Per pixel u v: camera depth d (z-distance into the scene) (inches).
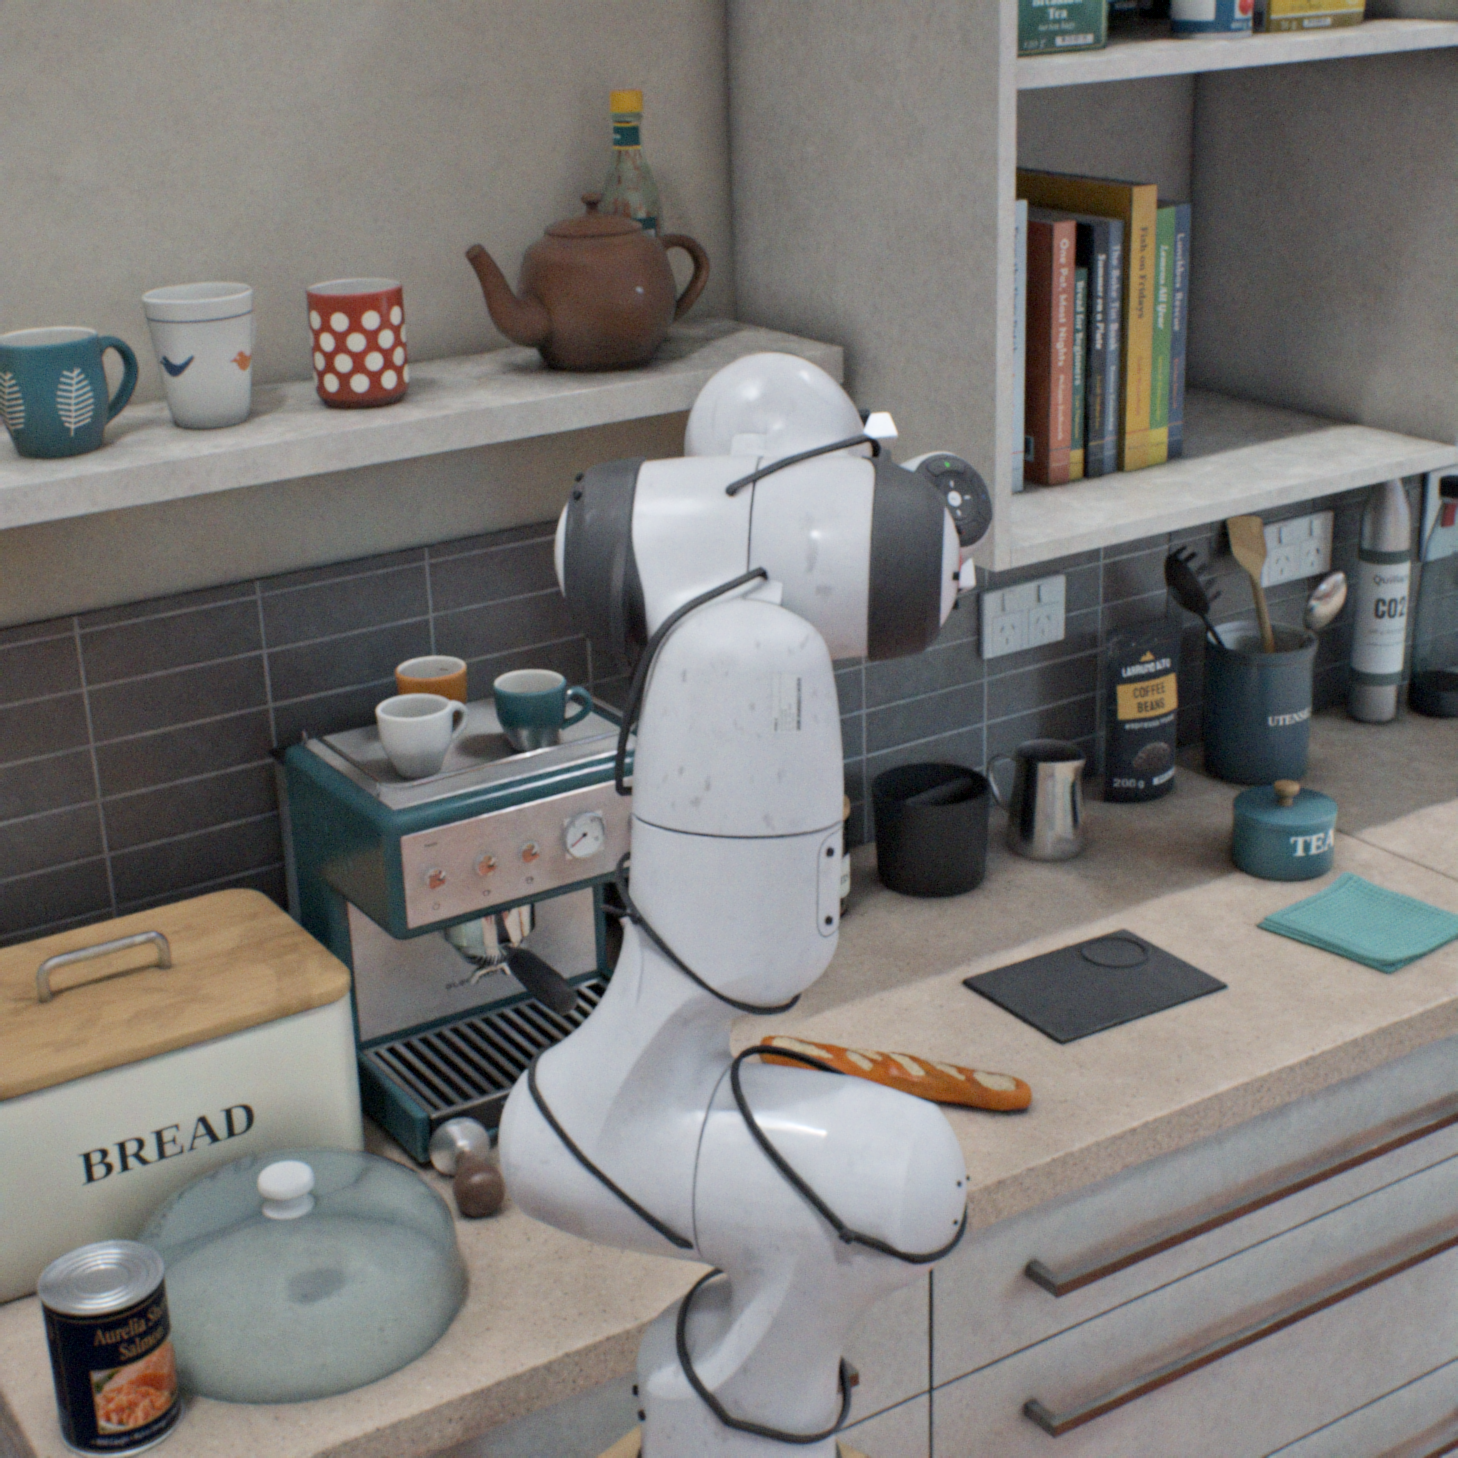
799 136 82.17
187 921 76.92
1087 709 103.86
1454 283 87.33
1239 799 95.42
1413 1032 83.25
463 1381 64.62
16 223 72.90
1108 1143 75.93
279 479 71.15
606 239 77.25
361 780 74.23
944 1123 47.19
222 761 81.55
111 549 77.54
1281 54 79.10
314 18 76.25
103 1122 69.00
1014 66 72.56
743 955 45.57
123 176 74.30
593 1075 47.36
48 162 72.91
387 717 73.34
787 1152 46.17
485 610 85.62
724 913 45.42
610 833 75.65
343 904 77.11
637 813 46.51
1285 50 79.15
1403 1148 86.57
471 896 73.40
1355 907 90.76
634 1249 48.37
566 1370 65.98
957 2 73.31
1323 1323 86.91
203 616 79.65
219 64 74.97
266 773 82.62
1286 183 93.39
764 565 47.32
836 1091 47.03
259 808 82.85
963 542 63.05
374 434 72.46
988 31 72.34
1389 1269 85.51
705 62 84.60
